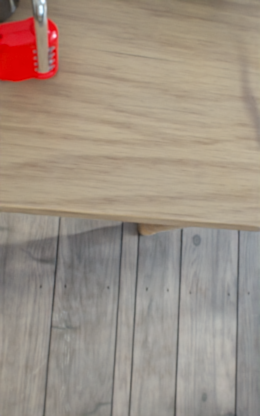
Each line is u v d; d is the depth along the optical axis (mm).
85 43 293
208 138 301
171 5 310
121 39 299
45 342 973
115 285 1020
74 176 279
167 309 1036
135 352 1008
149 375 1007
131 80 296
